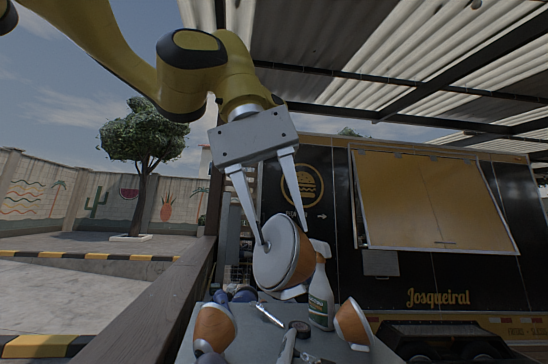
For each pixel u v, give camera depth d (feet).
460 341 7.420
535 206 9.705
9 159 22.504
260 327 1.900
